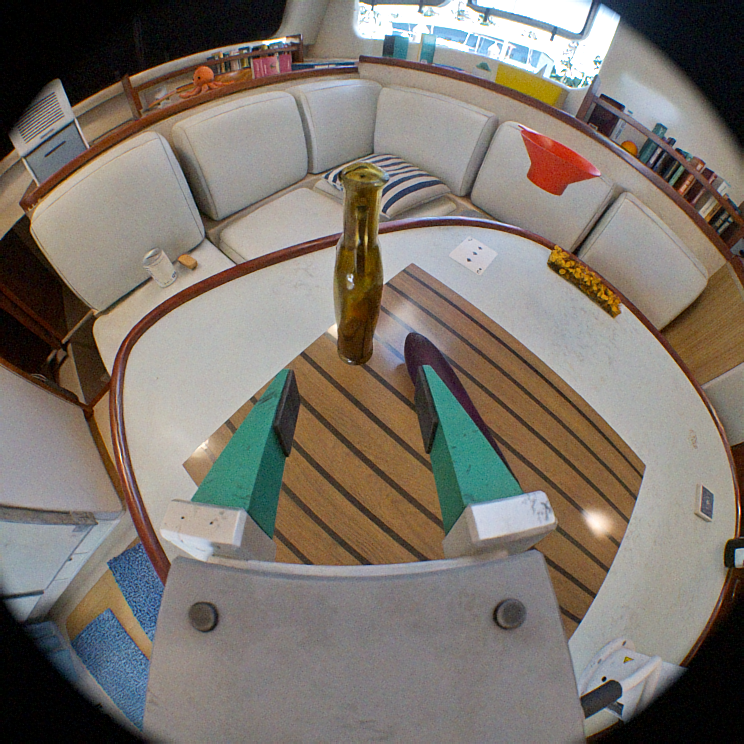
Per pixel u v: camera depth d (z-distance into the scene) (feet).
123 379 0.944
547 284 1.382
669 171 1.420
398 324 1.156
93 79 1.083
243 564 0.176
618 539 0.789
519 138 2.148
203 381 0.983
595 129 1.673
